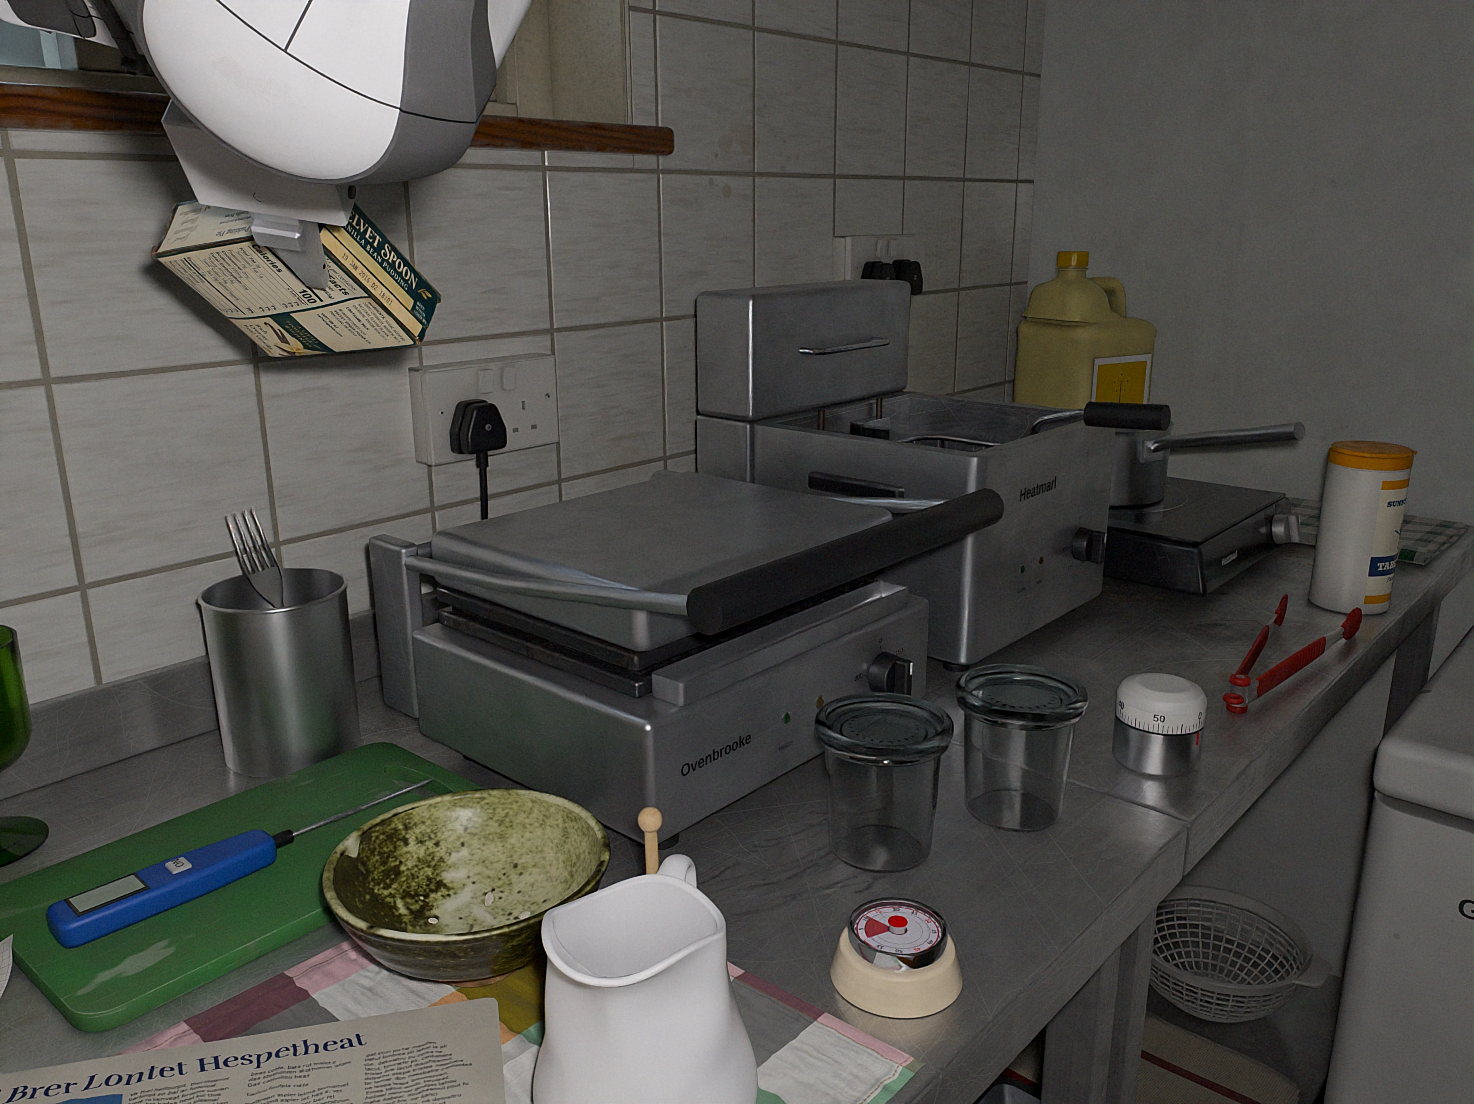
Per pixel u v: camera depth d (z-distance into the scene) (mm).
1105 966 798
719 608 626
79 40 892
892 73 1471
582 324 1167
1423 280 1473
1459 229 1435
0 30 881
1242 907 1726
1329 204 1525
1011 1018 608
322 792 797
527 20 1189
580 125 1078
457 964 559
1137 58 1648
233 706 831
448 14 276
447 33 281
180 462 892
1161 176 1660
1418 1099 1059
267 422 938
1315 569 1191
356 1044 571
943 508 797
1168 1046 1504
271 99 291
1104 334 1580
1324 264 1544
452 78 294
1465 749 987
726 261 1306
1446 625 1539
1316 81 1505
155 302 857
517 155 1072
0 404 794
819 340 1155
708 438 1142
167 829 751
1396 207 1475
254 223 493
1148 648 1081
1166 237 1674
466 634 834
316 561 993
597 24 1162
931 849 744
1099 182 1722
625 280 1198
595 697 724
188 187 860
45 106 753
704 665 756
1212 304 1651
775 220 1355
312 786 806
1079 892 696
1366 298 1520
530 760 775
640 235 1202
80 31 418
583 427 1192
